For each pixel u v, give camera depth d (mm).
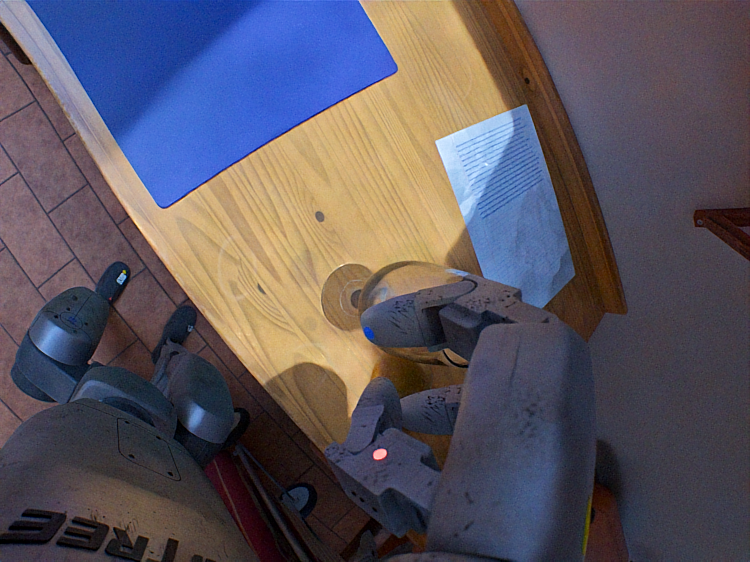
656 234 541
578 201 610
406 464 126
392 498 122
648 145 468
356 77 404
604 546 982
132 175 304
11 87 826
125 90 291
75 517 147
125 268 1025
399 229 445
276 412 1303
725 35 322
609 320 732
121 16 279
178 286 1124
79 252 969
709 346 562
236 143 347
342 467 134
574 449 87
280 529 805
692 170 435
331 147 397
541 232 579
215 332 1188
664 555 1105
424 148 457
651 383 730
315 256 396
